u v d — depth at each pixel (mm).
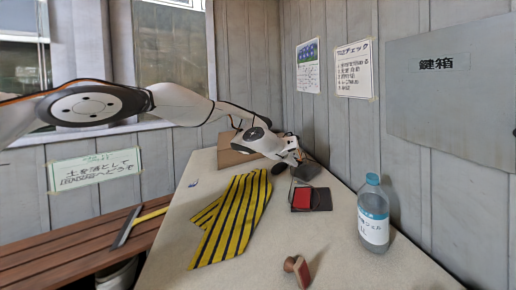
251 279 347
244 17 1192
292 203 553
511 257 283
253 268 367
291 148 550
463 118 266
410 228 442
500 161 232
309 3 882
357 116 602
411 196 437
